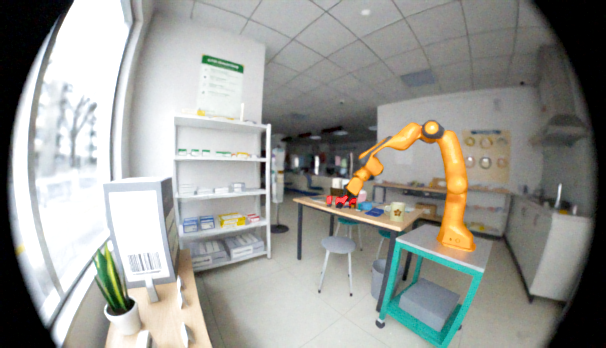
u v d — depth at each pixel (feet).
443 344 1.770
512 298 2.622
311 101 12.836
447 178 2.363
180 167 4.914
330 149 35.608
